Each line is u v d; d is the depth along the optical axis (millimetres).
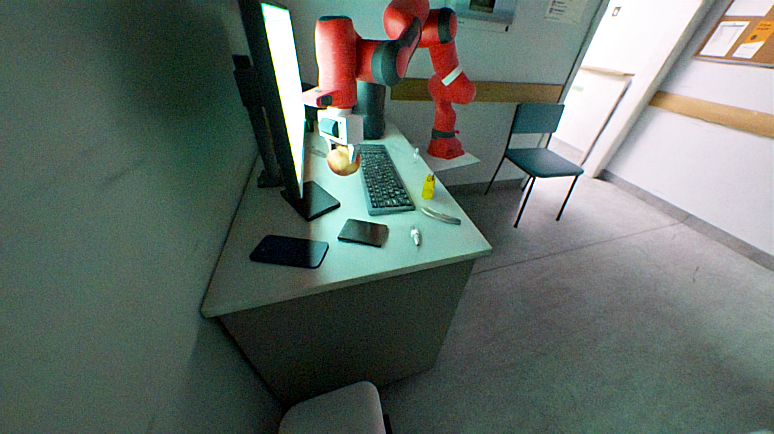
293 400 754
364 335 652
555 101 1861
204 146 486
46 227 204
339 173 651
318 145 956
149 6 370
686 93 2007
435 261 534
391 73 557
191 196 420
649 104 2226
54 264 206
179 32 445
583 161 2872
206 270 439
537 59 1625
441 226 628
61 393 200
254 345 517
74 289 219
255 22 323
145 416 277
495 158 2039
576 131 2744
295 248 512
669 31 1948
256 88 553
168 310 333
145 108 335
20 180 190
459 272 617
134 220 294
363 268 496
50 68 221
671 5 2031
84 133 246
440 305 694
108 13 293
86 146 246
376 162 847
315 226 583
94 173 251
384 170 799
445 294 663
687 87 1998
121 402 250
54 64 225
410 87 1443
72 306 216
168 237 350
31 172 198
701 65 1911
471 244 584
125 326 265
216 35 616
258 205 626
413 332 744
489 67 1550
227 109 629
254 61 348
